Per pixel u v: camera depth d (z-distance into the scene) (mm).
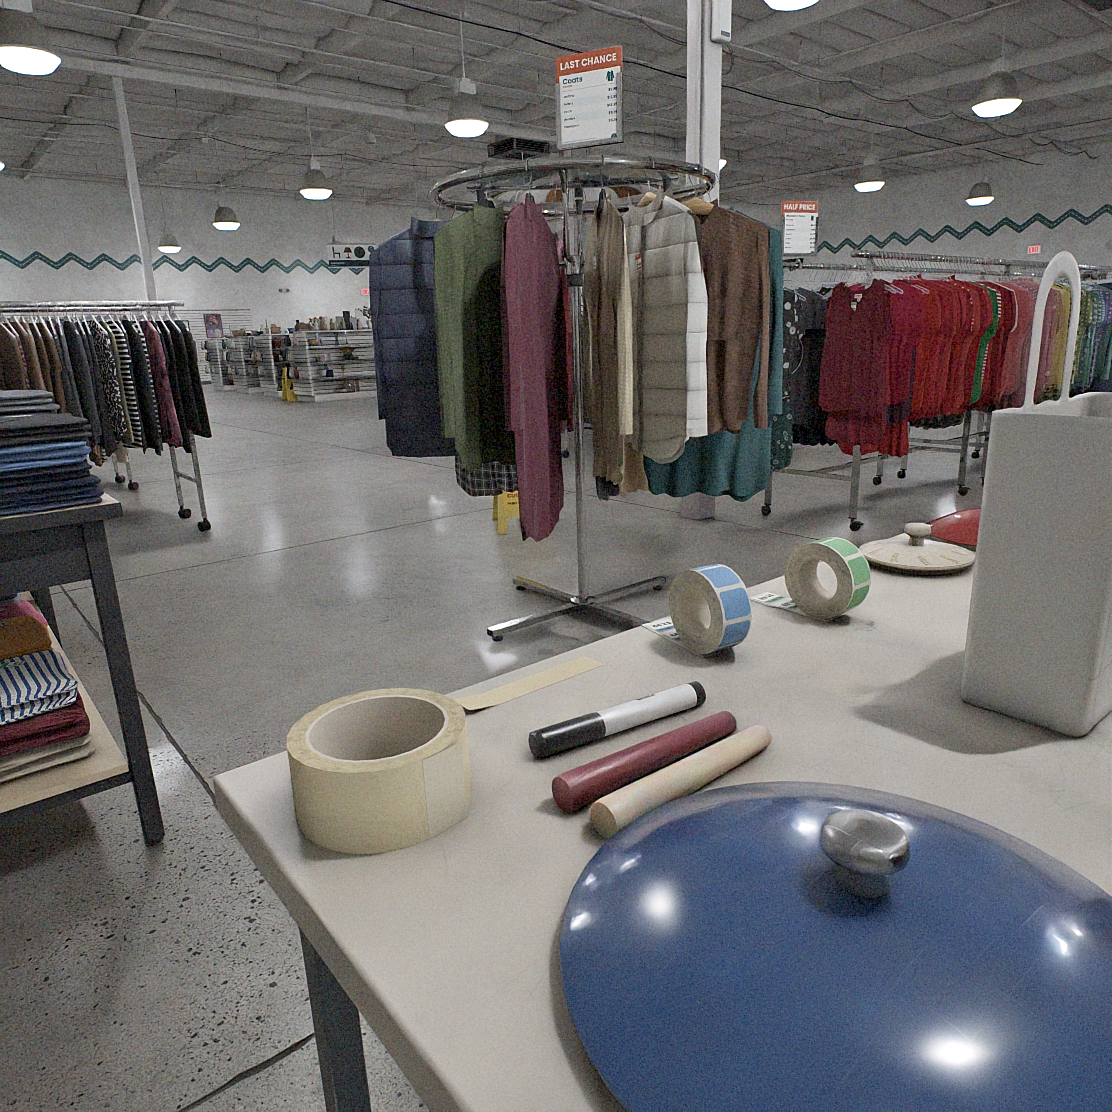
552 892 378
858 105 15442
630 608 3079
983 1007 265
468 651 2717
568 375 3017
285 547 4217
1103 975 284
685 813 399
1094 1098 243
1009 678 524
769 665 623
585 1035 287
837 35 12197
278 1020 1258
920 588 790
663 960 300
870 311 3691
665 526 4355
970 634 537
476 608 3147
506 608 3134
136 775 1665
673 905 322
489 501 5205
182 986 1333
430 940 351
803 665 621
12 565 1464
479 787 469
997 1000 267
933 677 591
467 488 3296
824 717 537
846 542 708
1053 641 497
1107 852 391
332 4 10348
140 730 1653
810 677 599
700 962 293
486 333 2357
